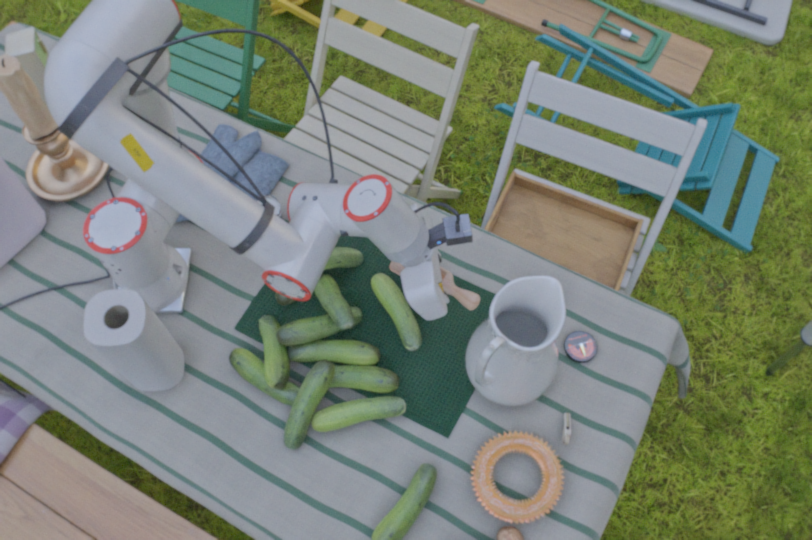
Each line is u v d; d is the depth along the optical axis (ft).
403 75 6.224
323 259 3.627
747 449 6.606
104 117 3.082
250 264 4.890
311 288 3.571
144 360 4.048
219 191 3.348
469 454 4.247
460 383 4.448
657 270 7.580
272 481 4.190
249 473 4.212
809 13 9.372
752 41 9.139
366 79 8.901
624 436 4.254
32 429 5.363
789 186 8.018
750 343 7.089
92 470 5.209
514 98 8.744
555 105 5.597
